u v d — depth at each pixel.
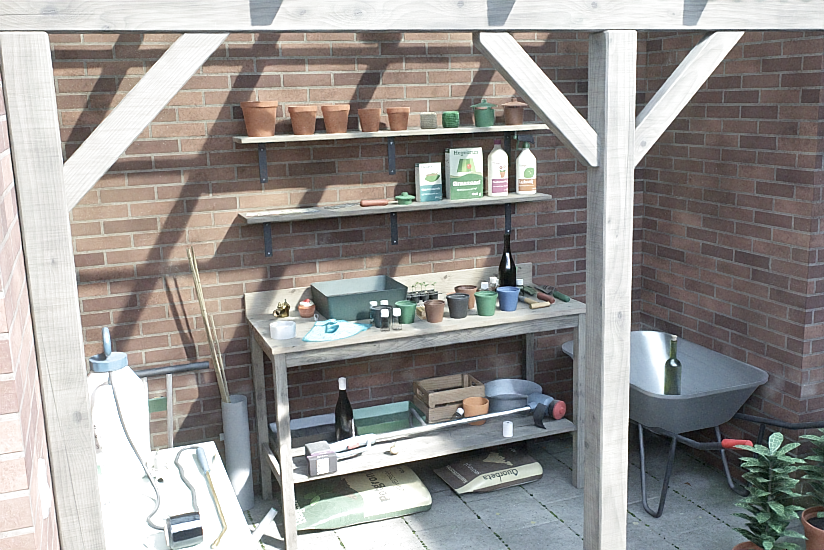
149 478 2.367
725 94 3.759
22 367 1.430
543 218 4.204
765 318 3.669
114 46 3.371
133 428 2.453
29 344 1.634
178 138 3.519
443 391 3.909
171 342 3.658
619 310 2.241
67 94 3.341
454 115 3.793
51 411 1.772
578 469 3.883
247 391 3.818
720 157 3.828
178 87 1.770
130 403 2.437
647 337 4.301
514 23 2.005
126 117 1.744
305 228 3.780
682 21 2.169
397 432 3.683
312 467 3.403
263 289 3.761
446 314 3.667
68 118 3.357
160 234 3.562
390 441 3.738
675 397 3.415
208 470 2.508
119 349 3.585
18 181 1.673
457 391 3.934
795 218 3.457
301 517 3.601
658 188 4.265
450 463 4.068
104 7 1.686
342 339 3.338
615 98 2.123
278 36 3.591
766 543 2.812
